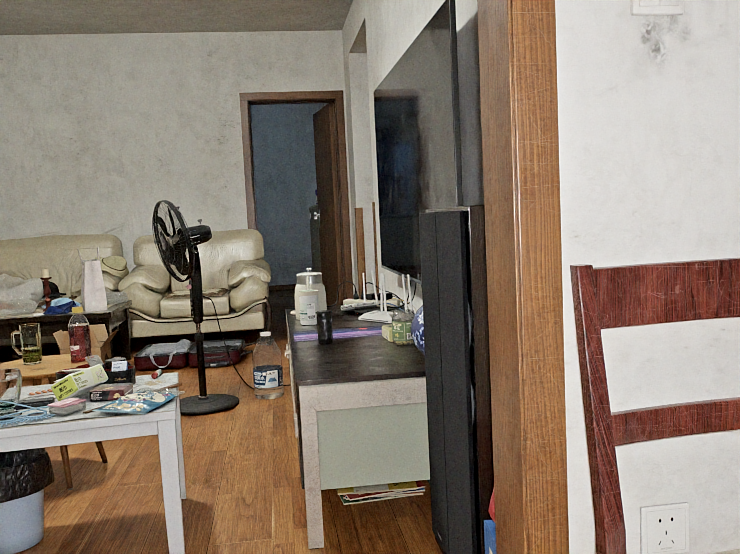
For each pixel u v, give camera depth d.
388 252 3.859
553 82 1.106
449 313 1.684
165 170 6.258
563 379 1.146
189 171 6.286
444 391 1.776
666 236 1.159
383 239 4.008
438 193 2.623
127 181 6.223
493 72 1.176
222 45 6.241
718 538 1.213
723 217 1.169
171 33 6.177
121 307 5.012
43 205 6.146
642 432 1.088
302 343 2.743
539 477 1.153
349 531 2.243
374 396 2.120
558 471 1.157
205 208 6.329
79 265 5.849
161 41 6.171
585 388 1.073
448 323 1.699
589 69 1.120
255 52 6.283
